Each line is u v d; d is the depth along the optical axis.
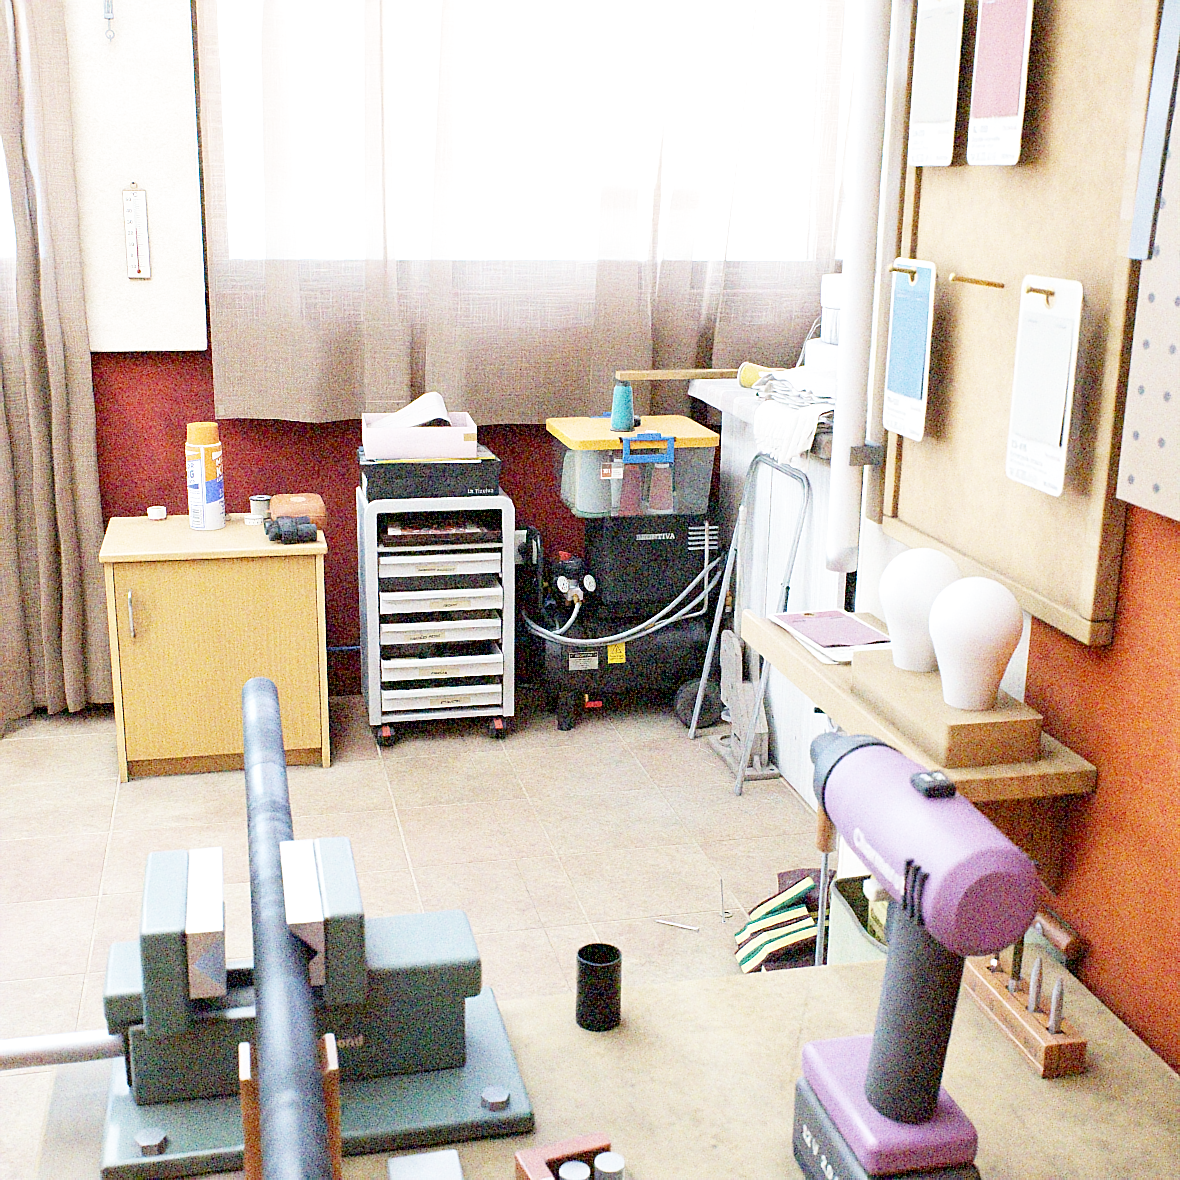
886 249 1.225
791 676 1.176
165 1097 0.815
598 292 3.895
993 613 0.958
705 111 3.838
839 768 0.745
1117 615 0.945
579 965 0.912
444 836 3.258
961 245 1.096
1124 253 0.888
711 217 3.910
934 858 0.644
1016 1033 0.902
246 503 3.919
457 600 3.676
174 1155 0.775
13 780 3.516
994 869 0.631
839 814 0.727
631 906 2.960
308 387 3.771
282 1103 0.644
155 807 3.381
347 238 3.737
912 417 1.143
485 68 3.668
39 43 3.439
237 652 3.496
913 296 1.131
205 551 3.404
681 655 3.869
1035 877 0.642
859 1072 0.762
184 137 3.607
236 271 3.699
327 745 3.604
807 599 3.404
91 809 3.365
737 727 3.640
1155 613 0.905
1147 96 0.861
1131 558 0.927
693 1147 0.810
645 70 3.763
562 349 3.927
